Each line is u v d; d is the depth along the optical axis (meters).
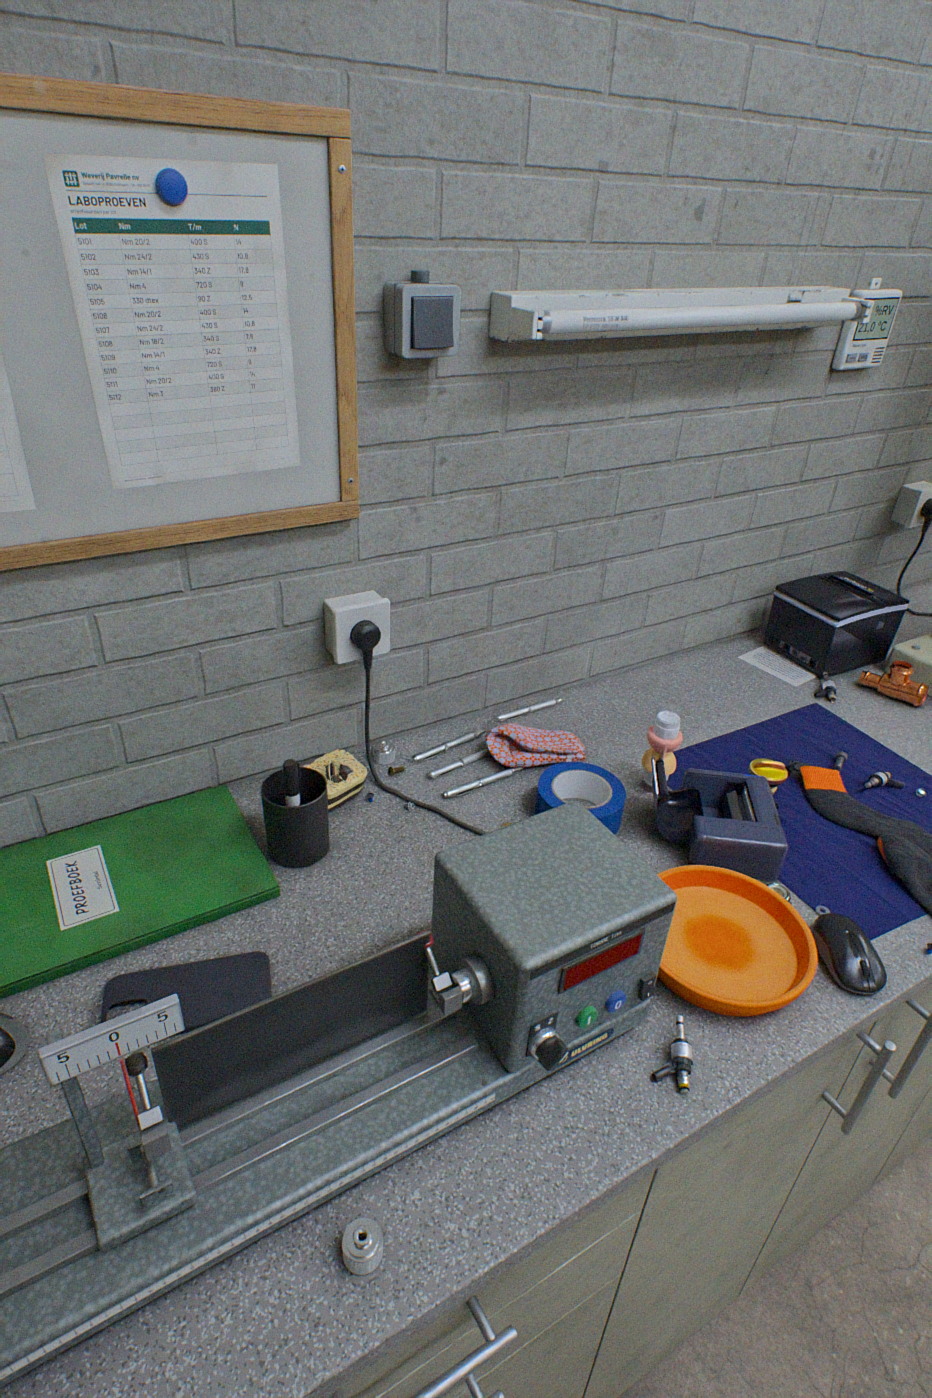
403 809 1.102
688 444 1.272
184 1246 0.603
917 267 1.348
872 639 1.475
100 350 0.786
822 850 1.070
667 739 1.105
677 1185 0.865
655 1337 1.163
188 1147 0.660
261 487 0.935
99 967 0.862
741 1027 0.836
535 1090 0.767
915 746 1.293
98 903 0.915
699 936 0.919
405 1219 0.667
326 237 0.843
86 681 0.952
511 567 1.206
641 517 1.297
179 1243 0.604
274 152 0.783
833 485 1.518
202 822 1.037
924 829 1.118
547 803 1.055
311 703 1.136
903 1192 1.574
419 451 1.032
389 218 0.878
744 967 0.885
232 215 0.789
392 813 1.094
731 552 1.458
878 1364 1.341
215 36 0.727
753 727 1.316
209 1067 0.647
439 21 0.813
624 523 1.283
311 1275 0.630
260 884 0.951
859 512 1.605
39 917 0.894
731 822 1.016
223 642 1.019
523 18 0.852
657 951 0.757
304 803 1.040
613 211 1.012
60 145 0.699
